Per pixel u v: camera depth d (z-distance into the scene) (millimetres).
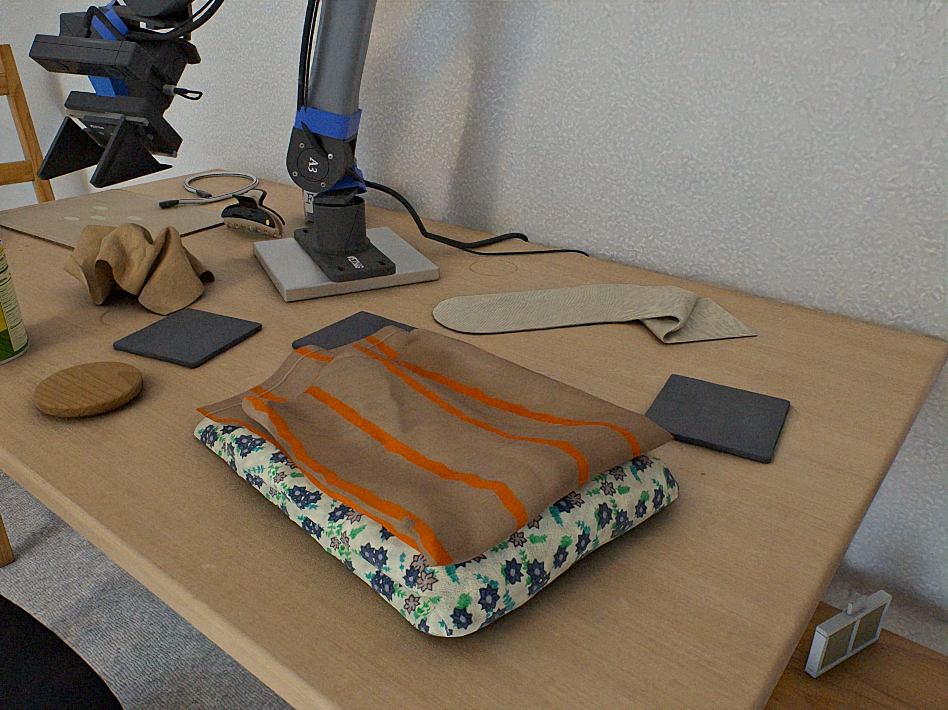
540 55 960
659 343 749
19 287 869
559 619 423
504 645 406
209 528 491
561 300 839
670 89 872
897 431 606
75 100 812
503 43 987
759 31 794
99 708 708
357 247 907
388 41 1104
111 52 753
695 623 421
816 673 746
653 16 856
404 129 1142
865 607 754
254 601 433
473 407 544
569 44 931
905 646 788
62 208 1153
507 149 1039
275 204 1200
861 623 759
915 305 789
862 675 755
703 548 478
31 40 1754
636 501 471
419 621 409
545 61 959
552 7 928
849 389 667
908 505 864
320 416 536
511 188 1057
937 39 703
